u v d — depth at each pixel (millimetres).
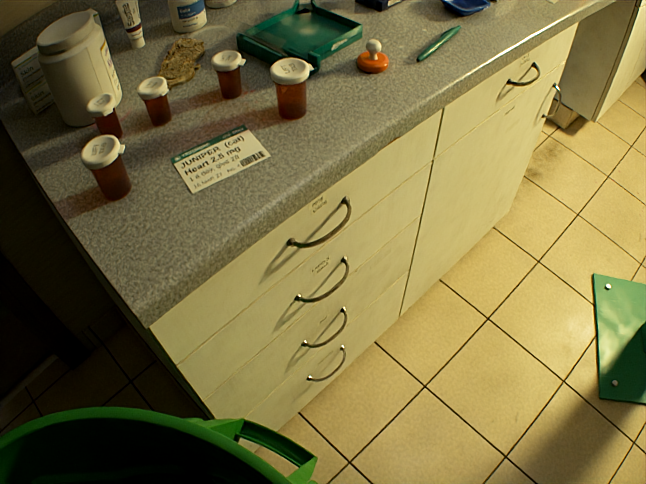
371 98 651
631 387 1360
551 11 824
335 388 1386
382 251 957
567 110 1874
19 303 1081
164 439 609
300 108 640
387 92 659
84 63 554
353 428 1328
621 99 2109
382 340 1460
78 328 1329
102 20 788
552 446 1291
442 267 1373
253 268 653
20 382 1366
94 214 551
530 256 1615
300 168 583
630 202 1754
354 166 624
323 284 852
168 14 797
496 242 1642
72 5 712
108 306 1377
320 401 1366
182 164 588
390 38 734
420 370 1413
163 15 796
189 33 753
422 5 800
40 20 681
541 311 1509
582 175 1817
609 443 1287
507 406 1355
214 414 860
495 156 1105
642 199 1766
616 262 1607
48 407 1334
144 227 540
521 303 1523
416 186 878
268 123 625
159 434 589
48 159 604
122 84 684
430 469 1269
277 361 920
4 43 651
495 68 738
